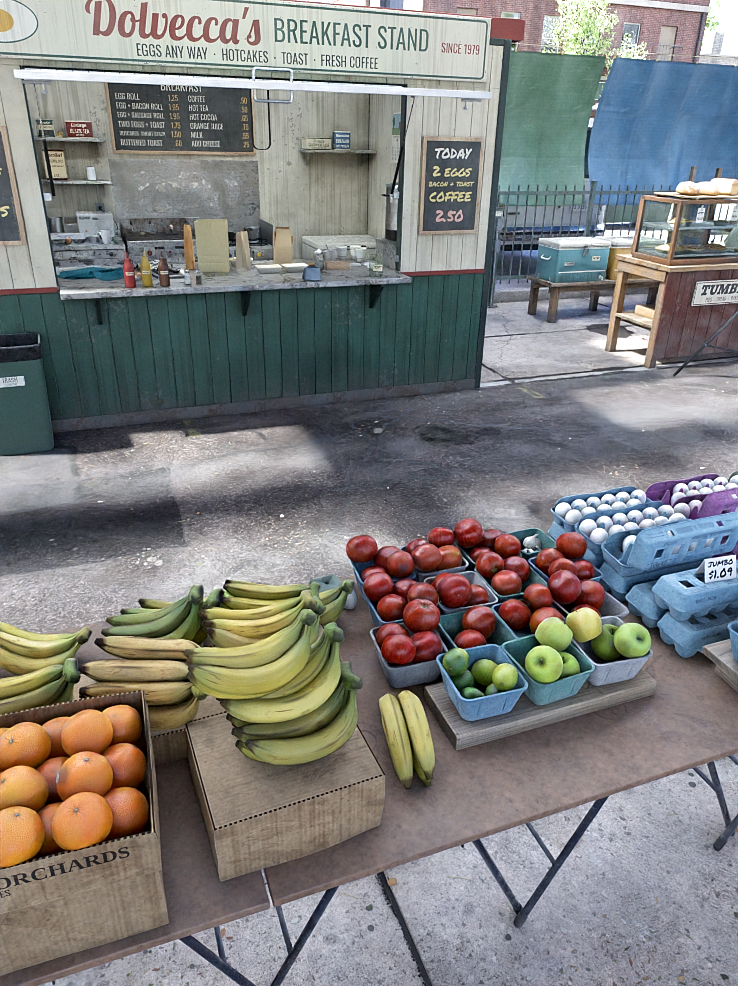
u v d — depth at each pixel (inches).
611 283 307.27
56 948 40.23
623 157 350.43
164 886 44.61
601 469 173.05
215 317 187.75
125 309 179.14
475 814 49.85
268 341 195.47
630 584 71.85
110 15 152.46
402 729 51.98
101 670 49.79
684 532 68.79
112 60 155.90
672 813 85.49
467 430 193.67
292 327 196.18
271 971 68.42
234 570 129.97
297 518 147.85
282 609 56.38
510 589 68.45
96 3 150.77
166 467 168.37
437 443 185.11
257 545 137.95
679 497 83.26
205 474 165.48
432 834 48.35
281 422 195.75
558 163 339.02
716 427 200.01
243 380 197.64
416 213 194.92
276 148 265.09
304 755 45.30
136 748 44.06
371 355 208.00
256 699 44.92
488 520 148.98
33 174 160.37
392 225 203.30
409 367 214.00
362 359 207.53
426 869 78.27
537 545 79.14
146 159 251.80
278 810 43.94
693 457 180.85
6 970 39.71
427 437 188.58
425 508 153.07
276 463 171.80
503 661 58.38
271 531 142.85
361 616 69.81
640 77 328.92
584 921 73.50
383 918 73.28
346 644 65.97
